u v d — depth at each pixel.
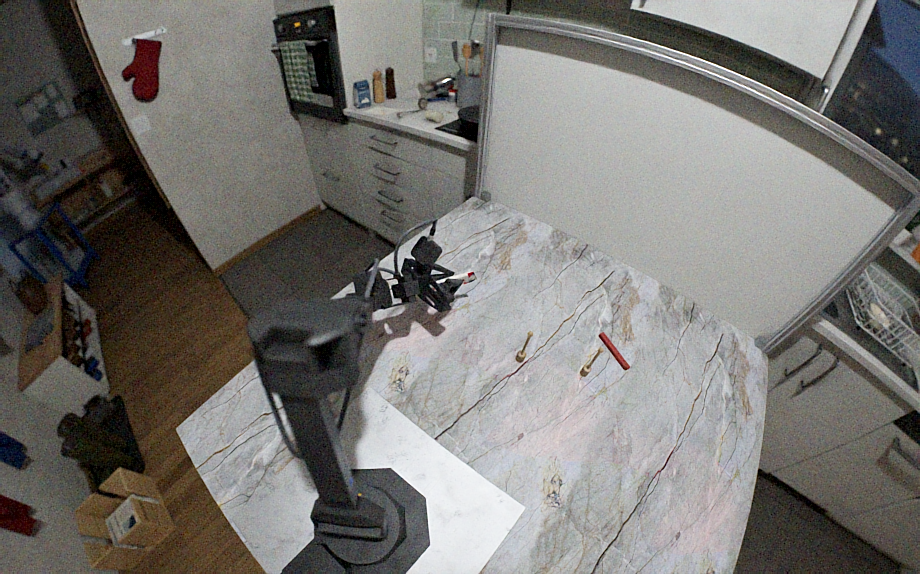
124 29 0.739
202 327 1.595
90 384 1.108
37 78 1.154
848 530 0.791
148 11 0.772
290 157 1.887
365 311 0.298
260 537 0.429
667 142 0.631
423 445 0.567
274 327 0.246
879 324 0.527
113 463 0.911
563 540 0.461
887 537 0.571
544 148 0.863
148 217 2.383
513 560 0.442
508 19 0.637
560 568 0.429
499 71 0.781
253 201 1.837
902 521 0.501
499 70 0.779
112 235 2.220
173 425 1.206
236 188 1.691
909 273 0.592
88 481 0.885
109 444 0.966
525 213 1.065
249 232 1.928
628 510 0.488
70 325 1.139
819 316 0.618
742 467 0.515
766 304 0.666
